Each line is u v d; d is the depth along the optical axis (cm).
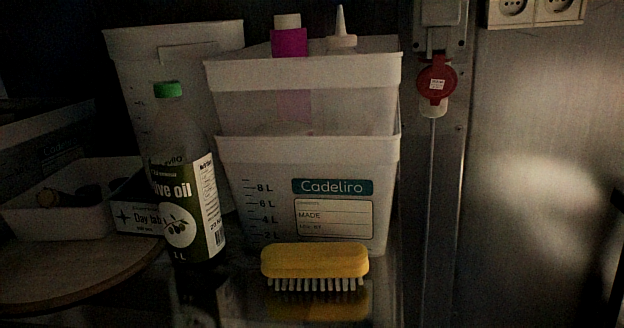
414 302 104.8
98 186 84.1
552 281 94.6
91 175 92.5
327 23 83.4
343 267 53.5
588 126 80.6
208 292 56.7
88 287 58.1
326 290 55.4
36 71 101.8
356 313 50.8
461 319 103.6
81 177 91.1
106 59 96.7
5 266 64.9
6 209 68.3
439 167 90.1
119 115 101.7
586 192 85.5
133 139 97.6
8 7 96.8
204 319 51.7
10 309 55.0
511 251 93.9
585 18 74.0
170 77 65.8
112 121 102.8
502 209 90.6
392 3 79.6
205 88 68.3
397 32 81.5
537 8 70.6
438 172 90.6
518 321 100.4
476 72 81.1
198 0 87.1
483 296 99.8
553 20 71.1
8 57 101.9
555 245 91.2
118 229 71.7
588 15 73.8
